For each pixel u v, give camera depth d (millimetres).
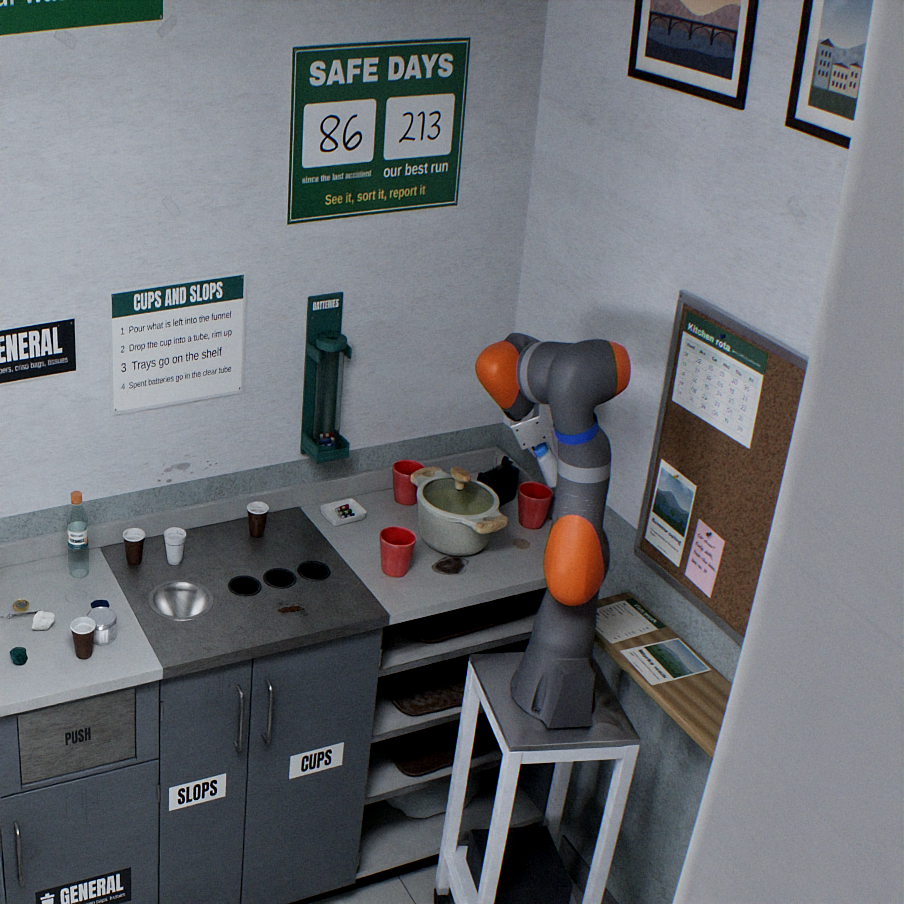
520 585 3172
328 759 3288
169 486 3459
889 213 89
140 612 3169
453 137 3200
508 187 3319
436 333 3473
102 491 3406
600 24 2893
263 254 3213
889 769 97
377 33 3013
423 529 3330
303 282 3283
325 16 2958
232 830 3307
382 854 3620
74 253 3070
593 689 2920
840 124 2181
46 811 3092
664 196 2777
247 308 3273
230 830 3305
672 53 2643
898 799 97
